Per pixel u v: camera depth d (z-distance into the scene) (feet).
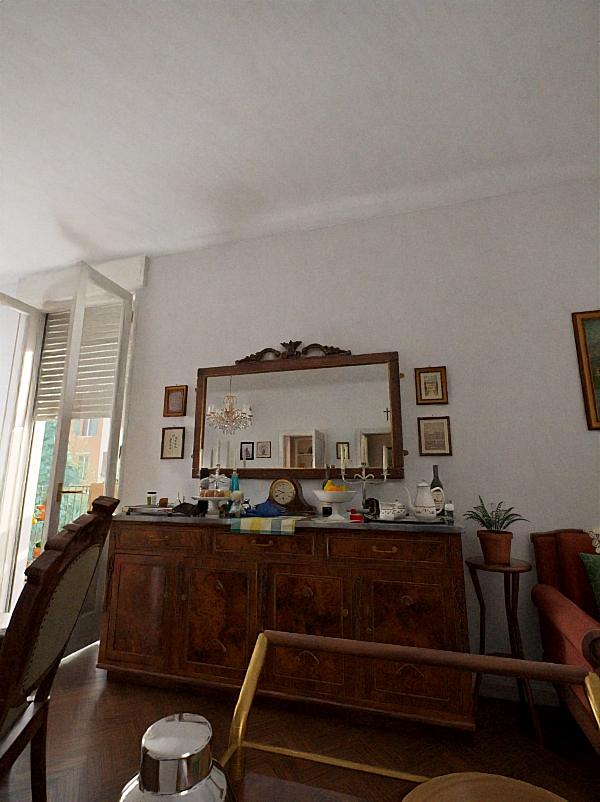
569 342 7.721
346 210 9.566
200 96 6.857
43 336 12.505
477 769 5.217
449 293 8.579
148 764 0.718
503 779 1.270
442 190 8.929
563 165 8.237
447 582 6.080
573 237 8.074
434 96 6.843
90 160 8.238
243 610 6.879
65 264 11.983
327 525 6.666
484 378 8.040
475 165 8.334
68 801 4.675
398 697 5.971
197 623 7.069
